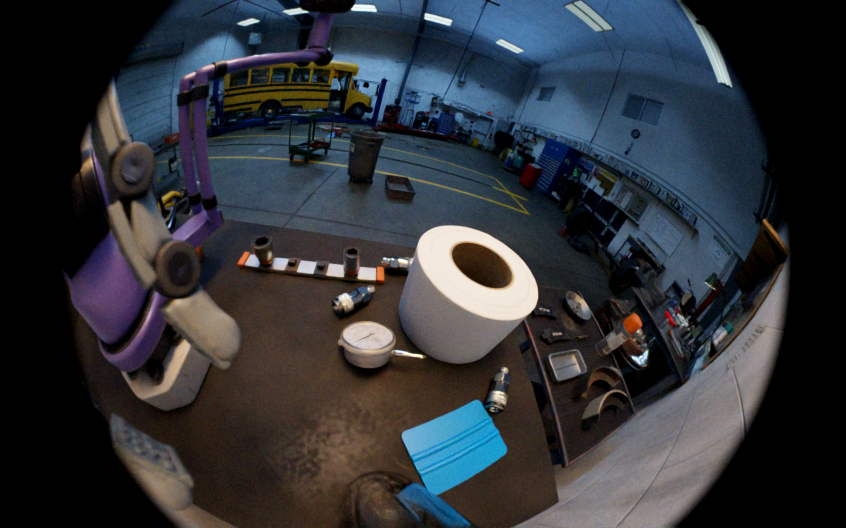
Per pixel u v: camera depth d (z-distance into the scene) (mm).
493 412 198
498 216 3427
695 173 1660
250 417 119
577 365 502
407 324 248
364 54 7764
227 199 1783
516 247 2755
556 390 428
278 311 221
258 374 157
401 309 265
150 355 53
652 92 2137
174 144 1266
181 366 86
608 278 3212
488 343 211
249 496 53
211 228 183
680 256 2349
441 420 181
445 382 222
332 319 242
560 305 716
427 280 196
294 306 235
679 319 797
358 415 168
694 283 1890
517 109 10214
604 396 362
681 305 1242
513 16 3984
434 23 6304
